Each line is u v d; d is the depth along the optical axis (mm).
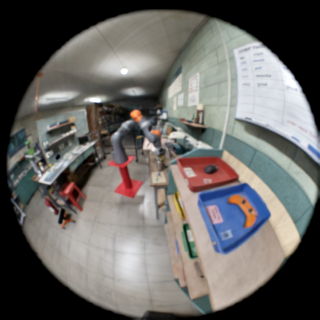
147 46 547
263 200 205
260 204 208
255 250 84
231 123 425
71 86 910
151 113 6178
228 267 82
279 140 140
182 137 686
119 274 372
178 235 406
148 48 609
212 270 92
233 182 382
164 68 1461
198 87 671
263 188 227
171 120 2042
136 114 922
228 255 117
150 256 663
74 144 1497
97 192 1417
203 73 510
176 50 673
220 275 69
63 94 991
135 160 2526
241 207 240
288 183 97
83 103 3170
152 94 4768
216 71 356
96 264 378
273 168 185
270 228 115
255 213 185
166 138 1868
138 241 822
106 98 3944
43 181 458
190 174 448
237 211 243
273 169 185
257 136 261
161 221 1102
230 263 91
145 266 540
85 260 347
